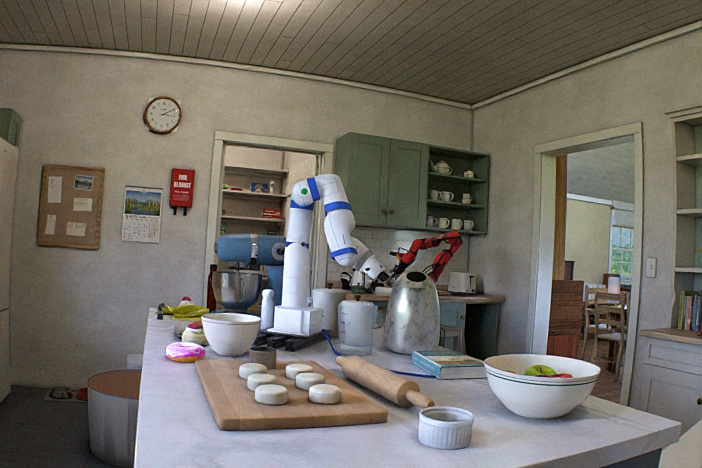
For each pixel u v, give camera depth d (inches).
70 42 138.40
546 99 154.06
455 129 191.08
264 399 34.79
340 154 169.59
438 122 188.49
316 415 33.30
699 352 82.58
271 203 240.30
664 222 110.90
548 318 156.59
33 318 139.40
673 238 99.06
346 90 175.73
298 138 169.73
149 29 132.58
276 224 240.28
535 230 156.43
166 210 154.73
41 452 94.64
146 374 42.63
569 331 164.71
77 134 144.49
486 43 133.47
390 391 39.48
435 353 55.88
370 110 178.86
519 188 165.95
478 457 28.73
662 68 110.84
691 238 100.89
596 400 41.05
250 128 164.06
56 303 142.19
